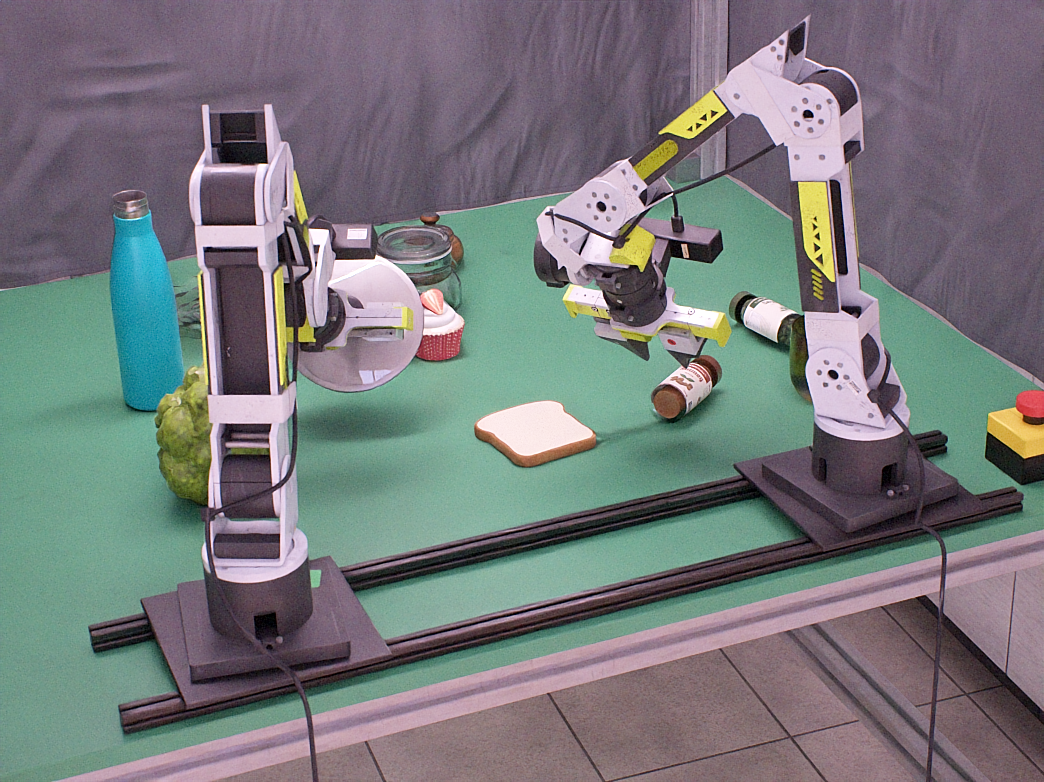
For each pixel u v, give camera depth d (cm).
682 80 285.1
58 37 248.6
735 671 311.8
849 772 288.0
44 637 183.9
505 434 214.8
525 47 273.6
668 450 213.1
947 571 198.8
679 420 219.3
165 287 220.3
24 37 247.3
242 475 172.9
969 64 226.0
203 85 258.7
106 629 181.0
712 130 187.4
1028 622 282.5
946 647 316.1
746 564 188.2
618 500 203.6
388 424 220.7
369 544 197.2
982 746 292.6
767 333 234.7
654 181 193.0
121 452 216.6
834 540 190.0
